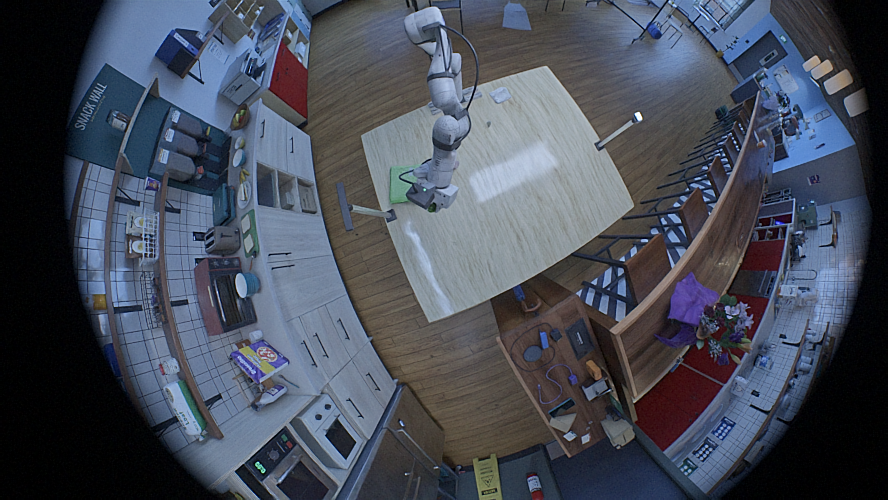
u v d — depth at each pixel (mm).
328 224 1693
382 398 946
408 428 813
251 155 937
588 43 2379
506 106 1141
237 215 820
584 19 2588
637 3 3116
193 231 557
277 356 565
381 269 1592
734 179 677
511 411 1168
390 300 1517
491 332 1441
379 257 1621
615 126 1972
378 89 2109
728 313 241
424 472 508
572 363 667
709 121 2087
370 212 732
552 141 1079
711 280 528
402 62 2222
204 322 384
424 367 1335
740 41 1959
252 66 1094
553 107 1143
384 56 2270
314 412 458
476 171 1034
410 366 1334
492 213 976
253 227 794
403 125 1111
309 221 1397
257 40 1549
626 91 2133
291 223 1170
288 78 1651
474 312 1496
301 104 1858
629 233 1645
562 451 797
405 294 1536
